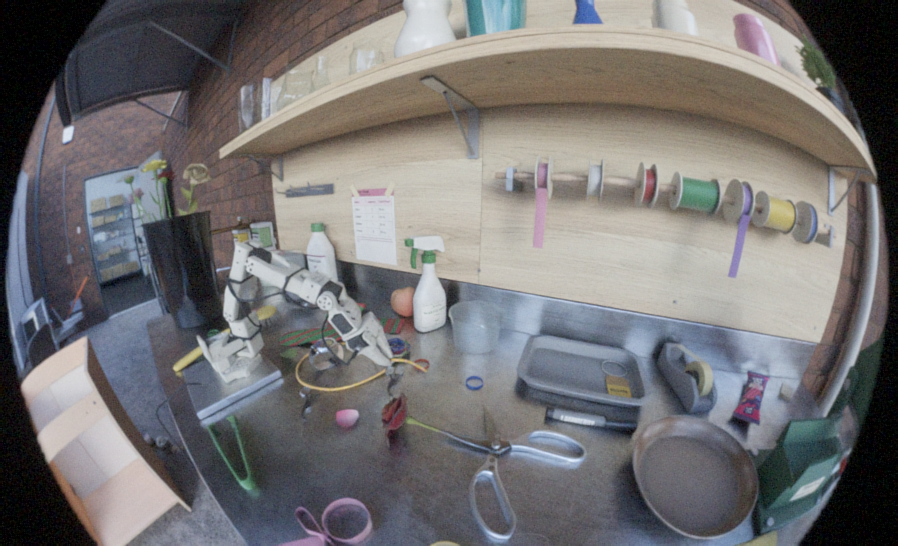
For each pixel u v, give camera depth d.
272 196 0.974
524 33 0.234
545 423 0.343
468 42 0.266
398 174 0.624
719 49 0.130
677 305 0.411
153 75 0.937
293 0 0.632
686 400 0.321
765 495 0.104
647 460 0.247
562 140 0.434
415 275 0.700
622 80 0.269
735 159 0.283
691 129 0.313
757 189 0.272
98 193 2.673
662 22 0.199
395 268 0.717
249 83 0.883
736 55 0.119
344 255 0.806
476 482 0.260
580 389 0.373
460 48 0.274
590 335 0.522
